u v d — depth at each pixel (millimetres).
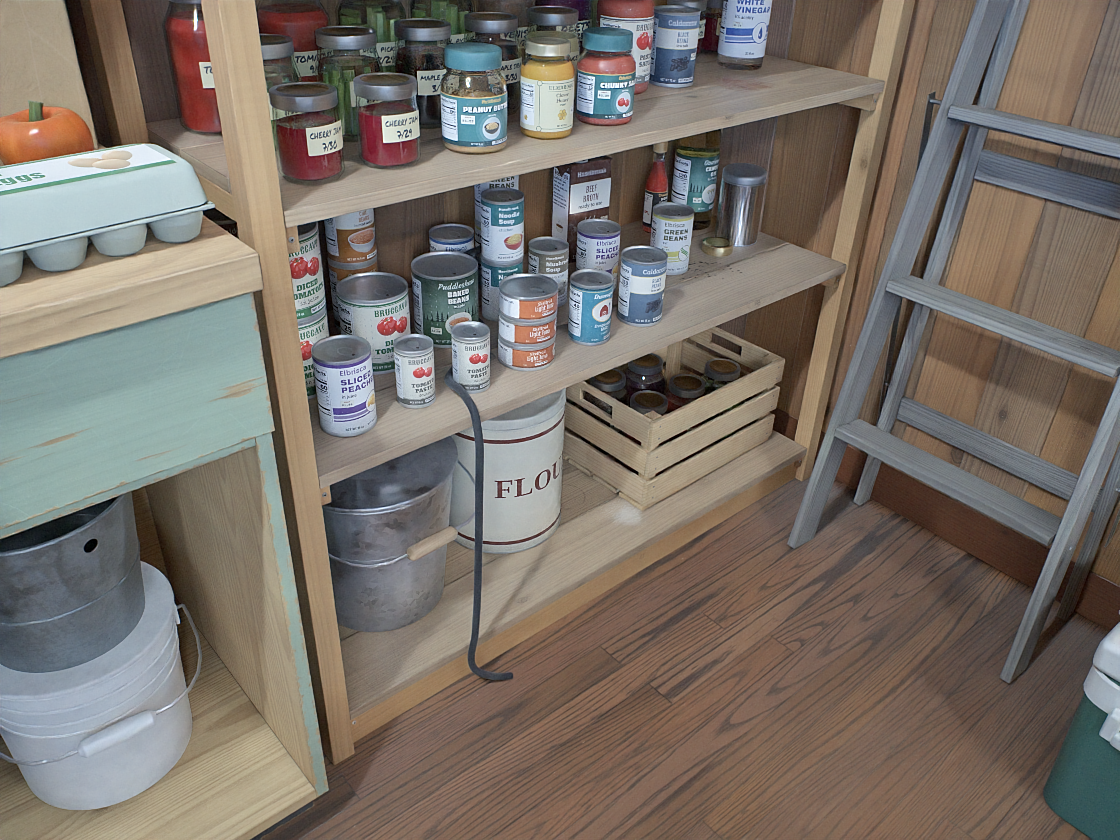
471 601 1574
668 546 1820
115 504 1046
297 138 998
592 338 1451
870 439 1676
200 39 1109
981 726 1501
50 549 993
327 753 1399
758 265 1761
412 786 1369
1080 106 1444
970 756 1450
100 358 781
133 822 1192
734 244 1836
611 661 1590
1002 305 1645
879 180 1746
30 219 720
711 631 1659
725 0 1591
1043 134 1336
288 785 1246
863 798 1379
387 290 1329
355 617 1485
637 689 1540
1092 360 1351
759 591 1753
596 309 1425
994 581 1801
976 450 1761
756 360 1965
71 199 737
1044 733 1493
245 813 1208
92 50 1139
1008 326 1431
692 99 1435
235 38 850
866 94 1580
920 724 1501
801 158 1859
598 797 1365
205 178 1095
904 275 1601
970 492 1547
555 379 1365
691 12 1445
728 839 1315
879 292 1591
